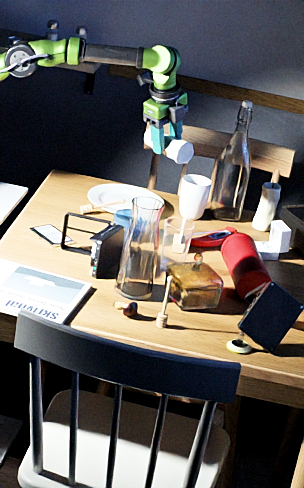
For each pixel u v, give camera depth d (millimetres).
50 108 3571
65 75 3523
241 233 2646
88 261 2574
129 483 2339
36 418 2213
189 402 3211
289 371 2272
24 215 2742
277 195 2853
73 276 2495
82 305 2383
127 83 3502
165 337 2317
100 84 3517
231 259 2572
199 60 3439
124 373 2049
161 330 2341
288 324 2322
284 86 3427
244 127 2813
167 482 2363
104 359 2048
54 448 2407
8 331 2374
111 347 2036
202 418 2104
